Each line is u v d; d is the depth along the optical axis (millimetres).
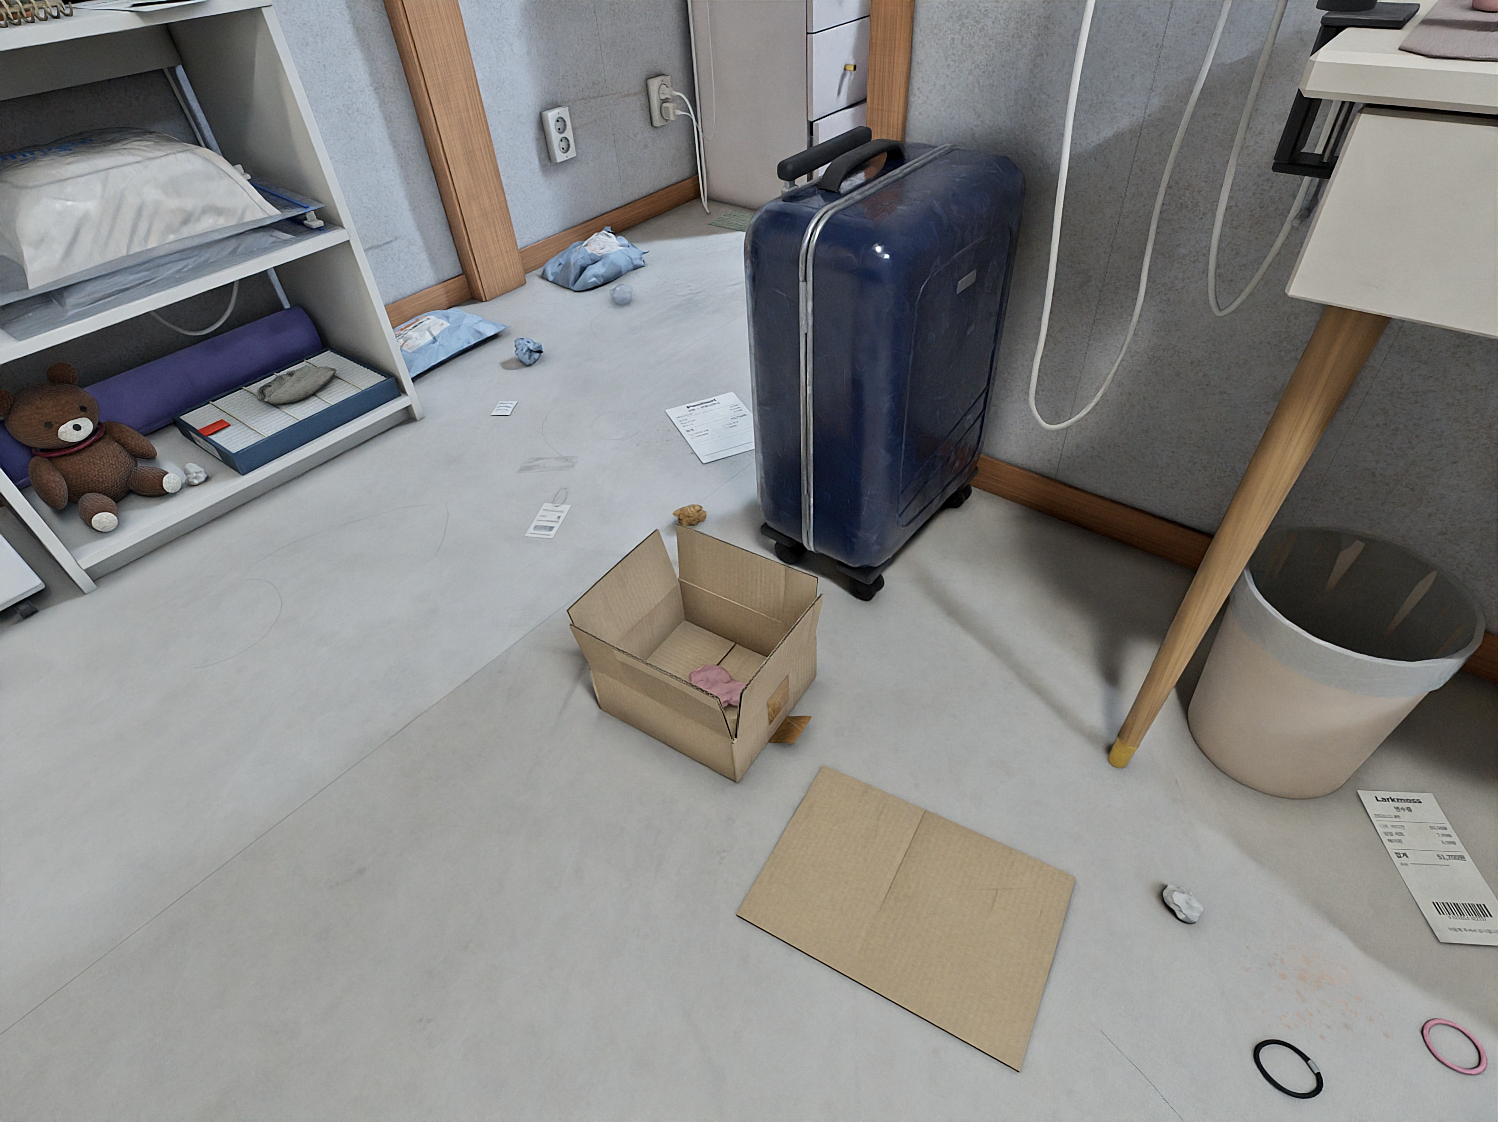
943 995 792
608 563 1298
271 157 1427
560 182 2174
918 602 1196
